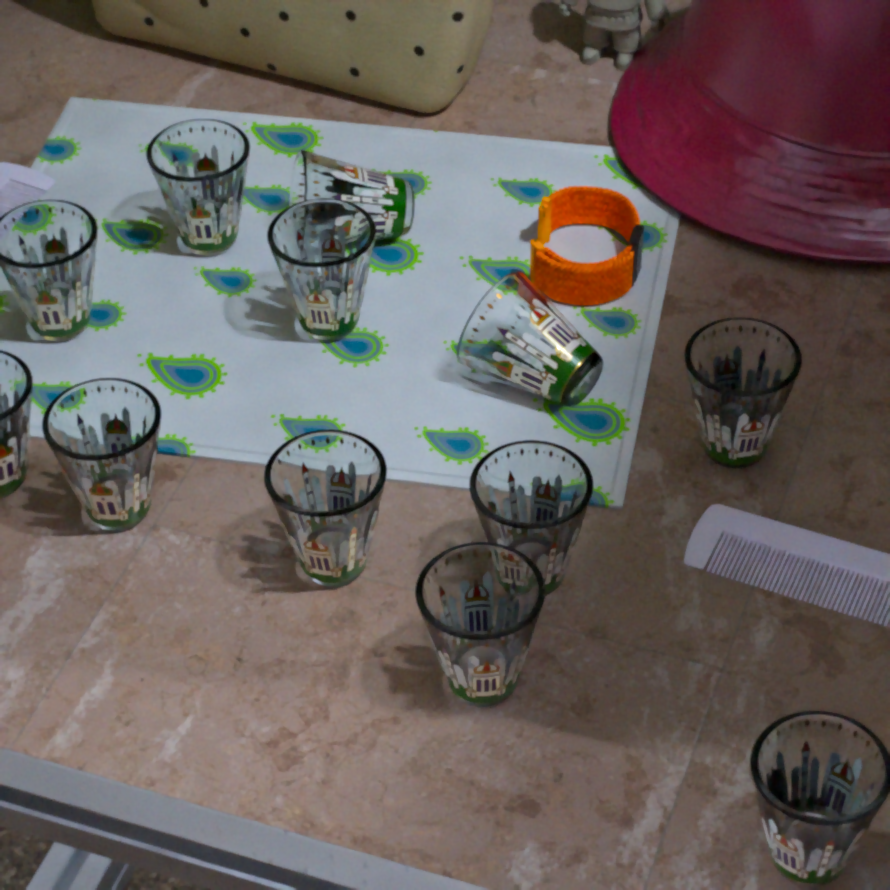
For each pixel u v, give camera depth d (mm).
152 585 891
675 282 1023
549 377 941
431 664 855
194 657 862
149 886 1792
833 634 860
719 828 794
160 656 863
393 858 789
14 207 1075
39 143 1120
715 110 1052
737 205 1040
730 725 829
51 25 1201
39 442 955
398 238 1050
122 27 1173
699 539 897
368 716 837
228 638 868
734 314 1005
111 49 1182
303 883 849
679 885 776
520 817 800
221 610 880
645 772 814
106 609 882
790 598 875
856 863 781
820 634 861
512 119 1123
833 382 968
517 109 1129
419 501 922
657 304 1008
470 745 825
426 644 863
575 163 1090
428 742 827
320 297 966
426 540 905
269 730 834
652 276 1023
